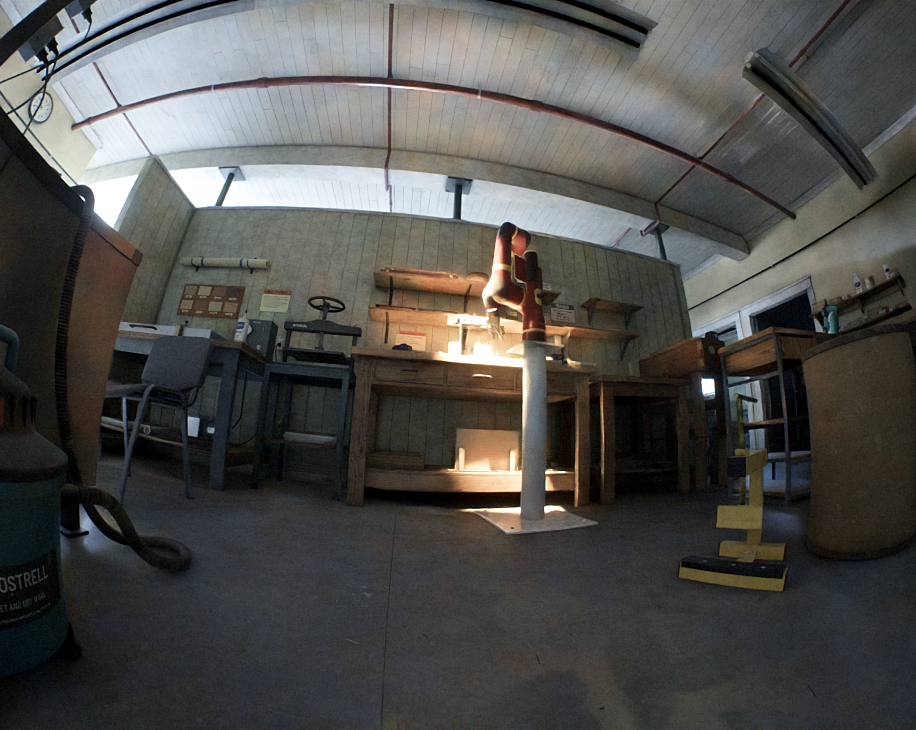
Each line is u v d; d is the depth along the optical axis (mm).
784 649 254
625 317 3066
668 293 3260
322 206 4013
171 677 229
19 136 208
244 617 474
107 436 1724
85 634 195
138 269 2043
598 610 611
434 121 2762
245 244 2678
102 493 386
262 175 2999
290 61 2032
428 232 2973
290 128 2748
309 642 450
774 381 3489
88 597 285
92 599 288
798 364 1439
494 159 3210
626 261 3265
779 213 3071
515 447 2033
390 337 2664
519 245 2007
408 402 2551
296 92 2350
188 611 420
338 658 420
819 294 2592
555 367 2023
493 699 343
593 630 527
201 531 866
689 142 2552
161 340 1461
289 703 278
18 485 138
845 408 554
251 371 1874
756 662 263
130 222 1842
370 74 2256
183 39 1527
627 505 1801
